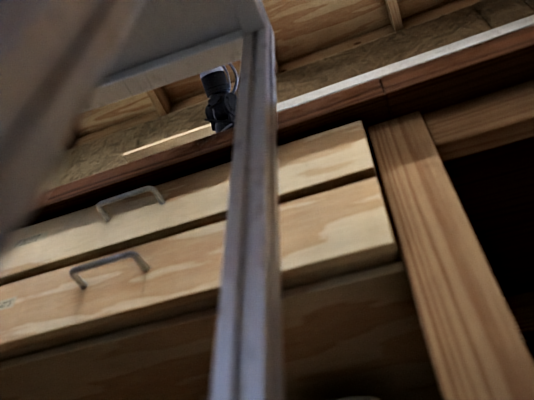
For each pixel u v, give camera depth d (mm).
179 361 770
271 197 522
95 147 2677
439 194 692
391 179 750
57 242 932
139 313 728
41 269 903
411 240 653
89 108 905
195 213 834
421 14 2418
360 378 786
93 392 827
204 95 2684
